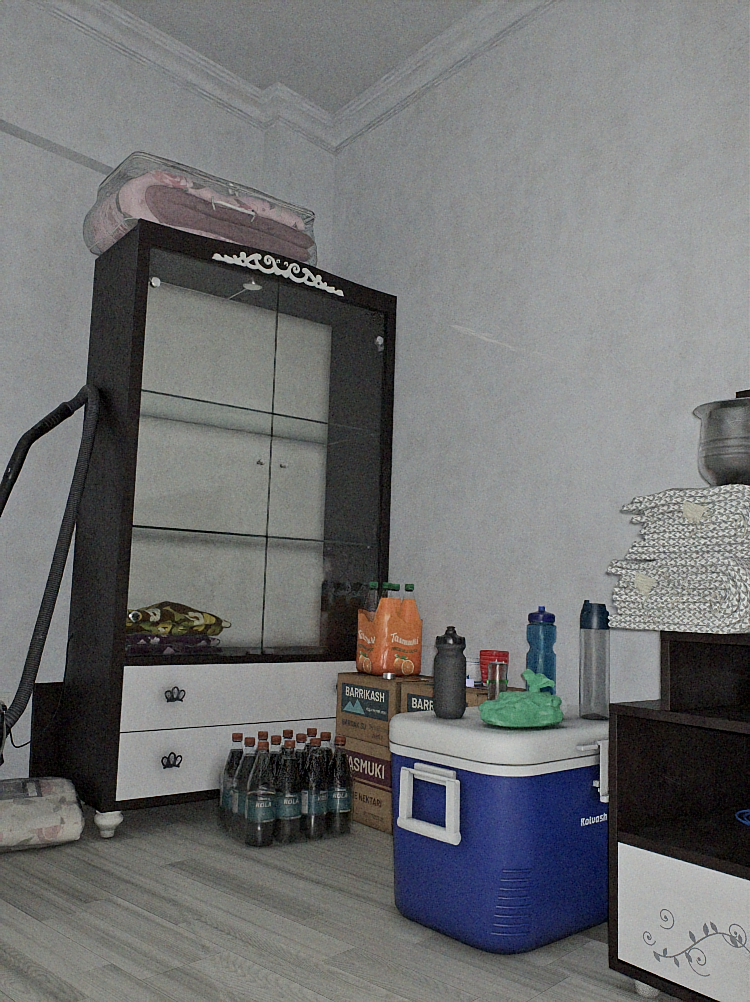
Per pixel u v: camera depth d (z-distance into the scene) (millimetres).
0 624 2582
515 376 2606
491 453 2657
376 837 2447
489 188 2780
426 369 2948
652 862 1481
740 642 1392
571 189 2498
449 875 1725
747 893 1344
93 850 2239
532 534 2491
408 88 3142
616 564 1564
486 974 1570
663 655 1503
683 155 2203
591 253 2415
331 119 3413
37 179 2746
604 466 2309
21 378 2672
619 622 1549
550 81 2607
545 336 2524
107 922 1758
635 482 2225
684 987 1422
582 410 2387
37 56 2699
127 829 2446
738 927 1350
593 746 1779
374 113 3307
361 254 3332
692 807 1690
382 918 1828
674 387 2159
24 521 2654
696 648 1546
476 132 2858
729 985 1353
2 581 2593
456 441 2791
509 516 2571
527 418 2550
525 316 2597
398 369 3074
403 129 3189
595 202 2421
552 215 2548
